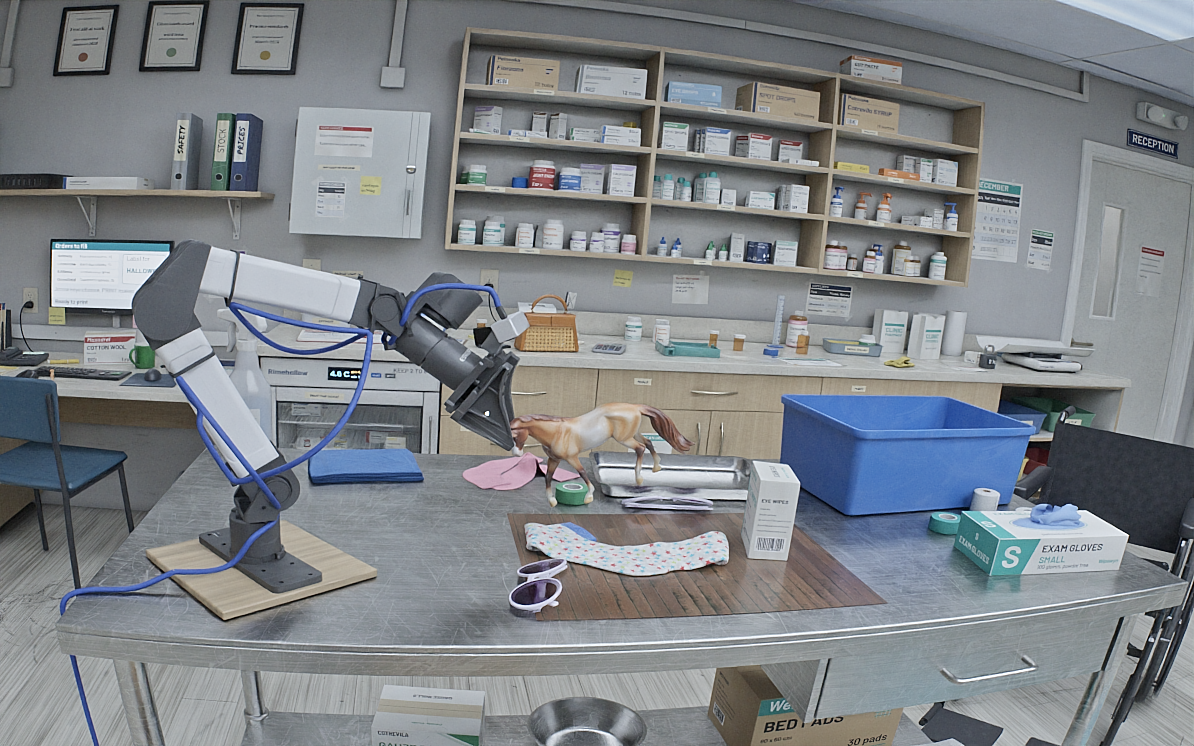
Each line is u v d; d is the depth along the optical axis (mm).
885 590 1044
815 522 1308
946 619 957
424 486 1352
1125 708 1699
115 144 2828
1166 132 3743
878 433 1302
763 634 908
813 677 957
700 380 2846
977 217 3600
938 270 3431
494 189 2956
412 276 3176
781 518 1123
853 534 1258
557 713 1610
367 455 1431
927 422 1664
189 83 2841
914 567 1127
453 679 2189
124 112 2809
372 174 2805
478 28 2818
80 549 2673
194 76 2839
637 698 2167
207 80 2854
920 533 1273
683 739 1601
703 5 3164
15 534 2687
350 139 2763
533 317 2768
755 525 1127
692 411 2864
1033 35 3148
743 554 1152
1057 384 3151
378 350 2601
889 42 3347
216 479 1275
